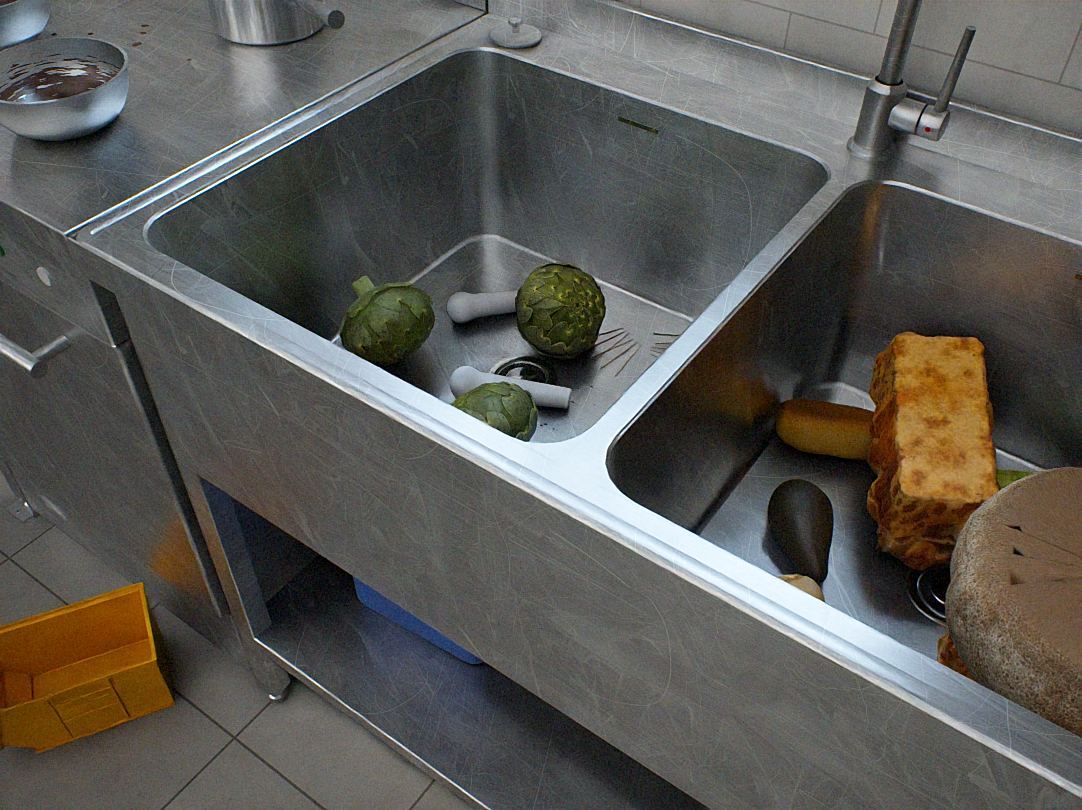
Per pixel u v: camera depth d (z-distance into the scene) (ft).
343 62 4.109
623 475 2.710
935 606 3.313
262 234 3.709
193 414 3.465
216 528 4.186
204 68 4.053
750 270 3.101
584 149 4.230
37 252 3.491
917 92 3.557
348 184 3.987
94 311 3.493
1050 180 3.455
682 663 2.508
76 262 3.275
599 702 2.900
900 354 3.450
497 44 4.243
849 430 3.650
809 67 3.738
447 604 3.130
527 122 4.335
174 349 3.243
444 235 4.656
